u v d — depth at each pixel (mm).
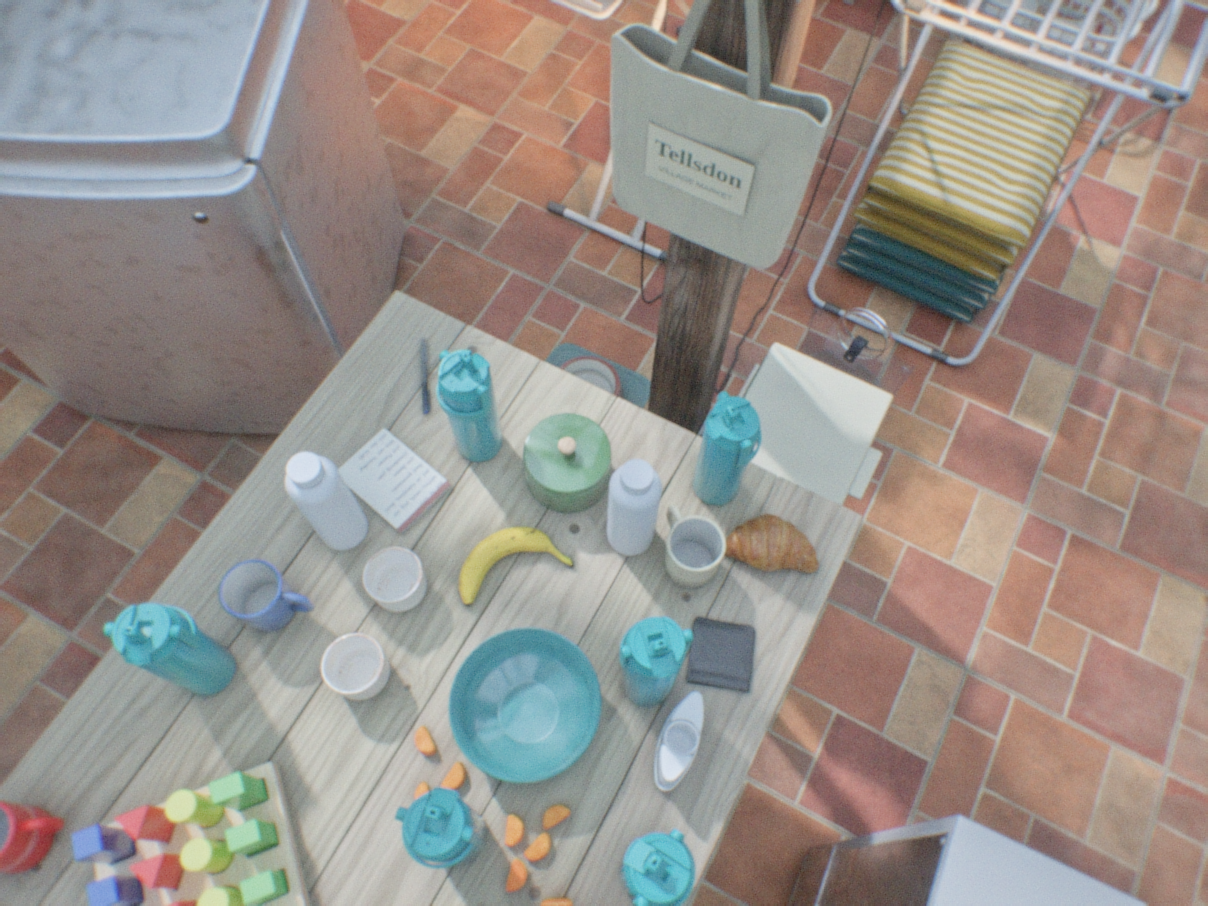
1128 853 1912
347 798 1210
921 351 2432
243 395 2066
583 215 2604
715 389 2258
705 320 1706
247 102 1498
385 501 1383
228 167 1489
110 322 1813
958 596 2142
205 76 1472
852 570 2164
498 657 1263
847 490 1687
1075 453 2312
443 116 2753
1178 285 2544
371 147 2148
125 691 1263
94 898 1061
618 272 2521
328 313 1933
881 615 2118
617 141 1334
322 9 1767
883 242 2351
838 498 1679
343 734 1245
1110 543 2209
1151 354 2444
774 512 1400
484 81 2819
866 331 2456
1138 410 2369
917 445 2311
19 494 2199
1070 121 2249
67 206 1502
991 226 2120
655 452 1439
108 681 1269
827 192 2660
